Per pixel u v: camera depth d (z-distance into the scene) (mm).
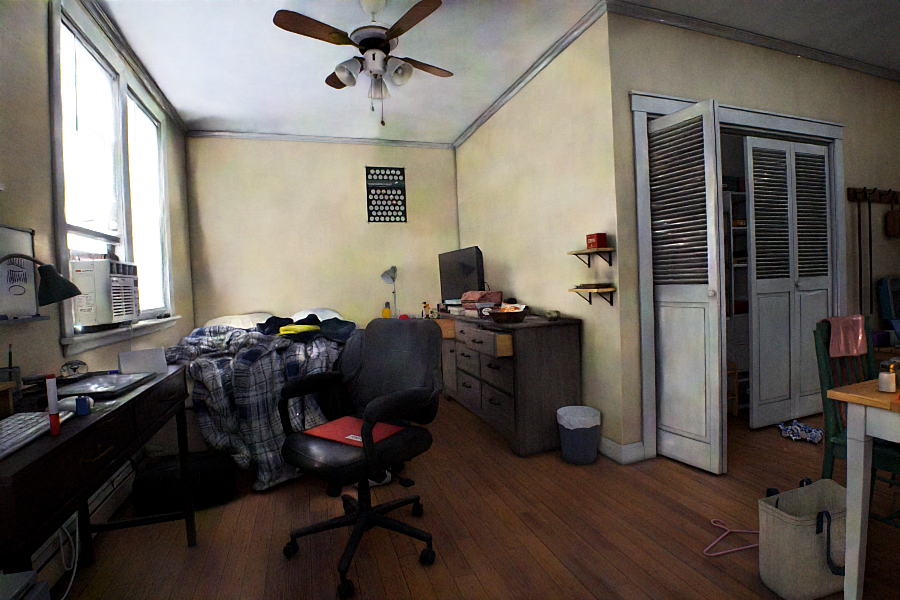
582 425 2484
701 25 2624
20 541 717
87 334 1994
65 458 892
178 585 1575
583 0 2388
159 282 3250
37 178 1703
